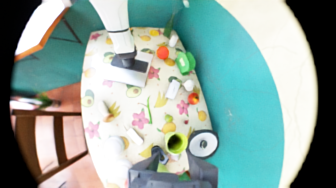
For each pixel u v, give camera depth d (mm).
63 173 443
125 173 218
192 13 350
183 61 389
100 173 210
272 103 139
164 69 415
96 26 349
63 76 590
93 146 235
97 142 245
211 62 362
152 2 324
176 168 309
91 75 296
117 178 226
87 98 271
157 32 468
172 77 417
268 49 120
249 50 178
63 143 244
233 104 290
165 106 369
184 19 434
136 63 350
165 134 338
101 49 336
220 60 309
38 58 239
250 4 103
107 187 197
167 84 399
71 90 777
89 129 247
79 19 246
